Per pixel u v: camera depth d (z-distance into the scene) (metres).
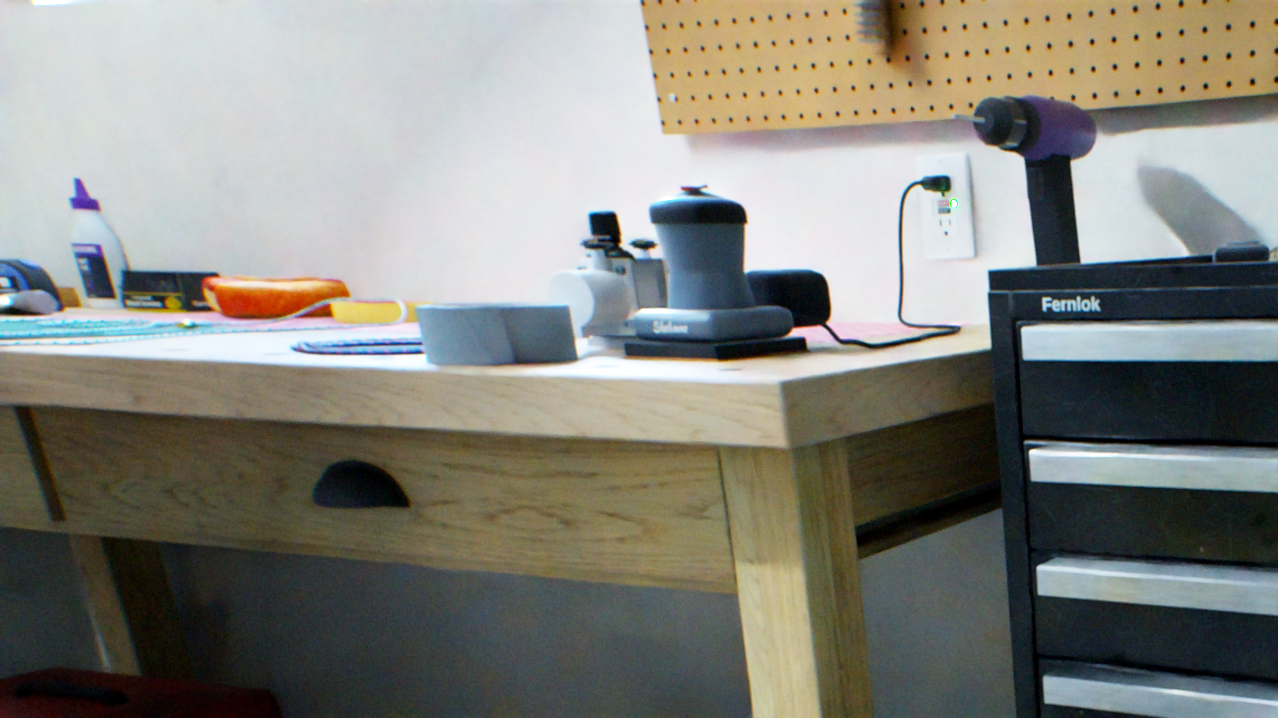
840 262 1.665
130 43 2.034
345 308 1.712
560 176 1.802
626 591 1.969
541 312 1.126
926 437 1.234
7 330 1.512
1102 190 1.499
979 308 1.603
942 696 1.790
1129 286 1.006
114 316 1.867
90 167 2.142
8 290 1.941
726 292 1.148
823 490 1.069
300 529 1.295
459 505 1.206
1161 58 1.409
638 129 1.731
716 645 1.929
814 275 1.248
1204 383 1.003
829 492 1.076
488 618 2.099
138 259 2.164
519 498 1.175
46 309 1.853
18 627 2.562
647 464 1.106
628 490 1.123
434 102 1.850
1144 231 1.492
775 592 1.076
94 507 1.399
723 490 1.083
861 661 1.135
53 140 2.154
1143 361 1.018
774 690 1.106
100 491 1.388
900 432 1.197
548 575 1.207
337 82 1.907
